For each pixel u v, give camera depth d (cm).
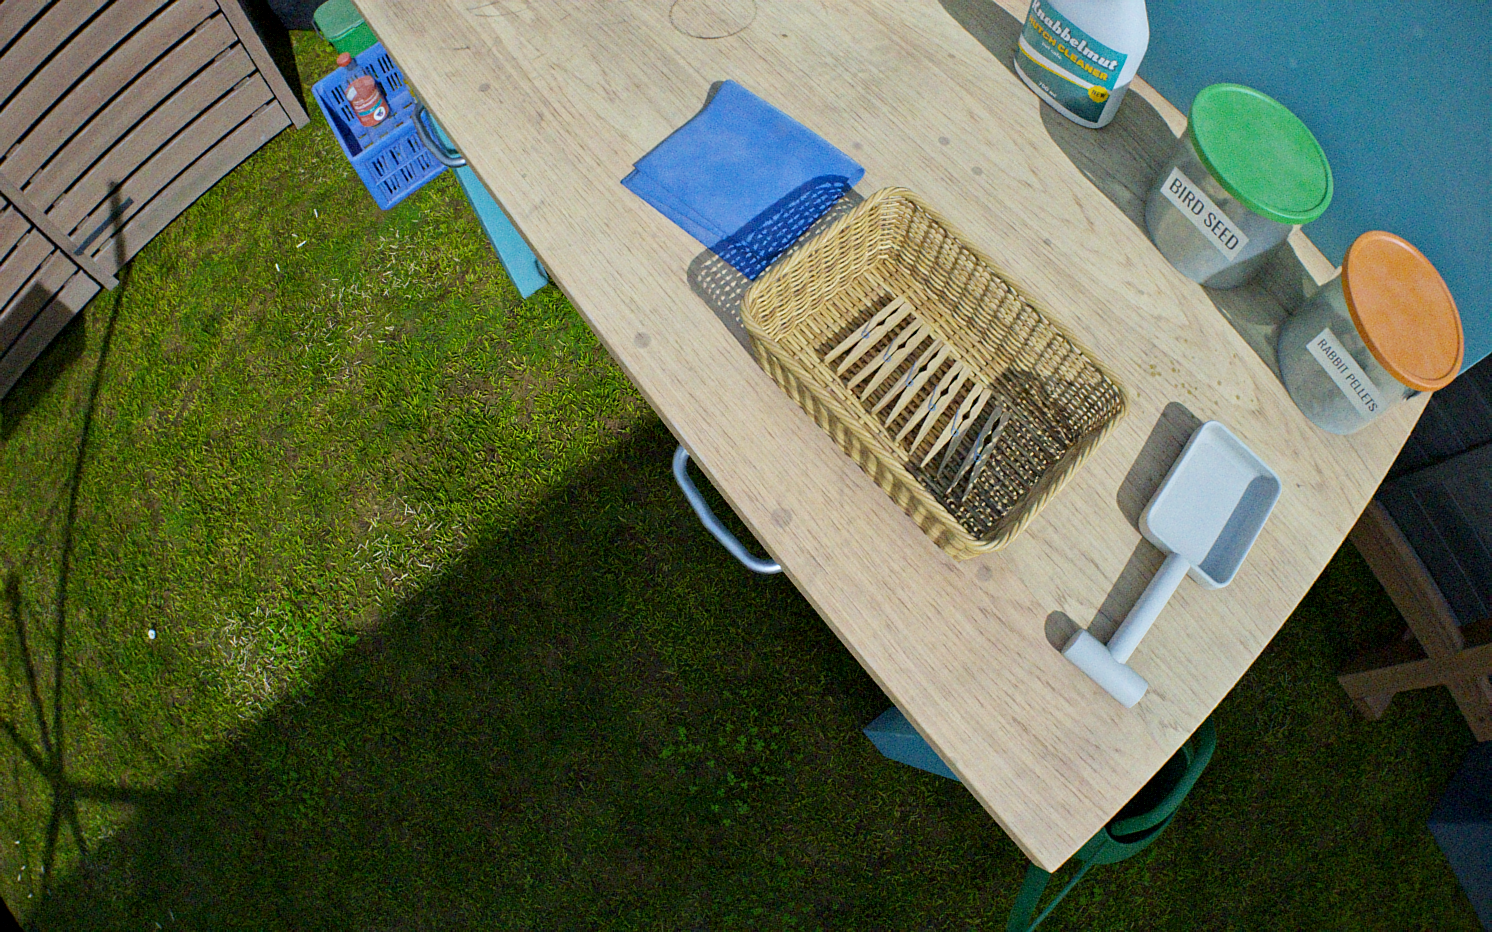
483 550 137.2
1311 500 52.2
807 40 66.6
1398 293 45.3
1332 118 50.4
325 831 117.6
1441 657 96.8
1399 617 131.6
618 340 56.1
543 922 114.4
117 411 145.9
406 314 153.6
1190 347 56.5
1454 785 115.0
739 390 54.9
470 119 63.7
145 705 122.5
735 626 133.4
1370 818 116.9
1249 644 48.6
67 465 140.8
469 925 113.1
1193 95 62.3
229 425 144.9
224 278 157.8
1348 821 117.2
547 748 125.5
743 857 119.5
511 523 138.7
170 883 109.4
